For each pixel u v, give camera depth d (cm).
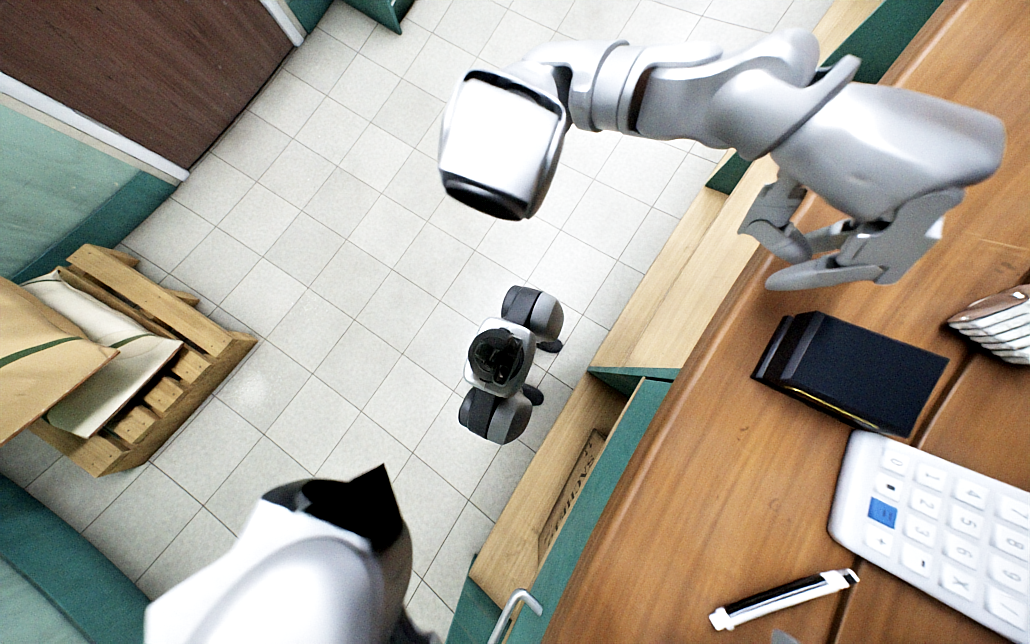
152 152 150.7
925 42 36.6
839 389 26.8
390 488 17.5
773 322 31.9
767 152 22.7
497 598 99.9
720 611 27.5
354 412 128.2
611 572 29.2
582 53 27.3
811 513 28.6
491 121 17.0
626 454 39.5
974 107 34.2
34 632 110.8
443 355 128.8
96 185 144.3
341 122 159.6
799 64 20.3
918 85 35.2
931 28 37.6
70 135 134.7
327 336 136.7
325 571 13.1
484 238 137.9
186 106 151.4
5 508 130.4
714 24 145.1
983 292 30.9
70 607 115.8
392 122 156.3
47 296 125.1
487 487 116.4
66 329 111.5
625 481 31.9
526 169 16.8
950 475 27.3
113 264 141.9
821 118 20.5
